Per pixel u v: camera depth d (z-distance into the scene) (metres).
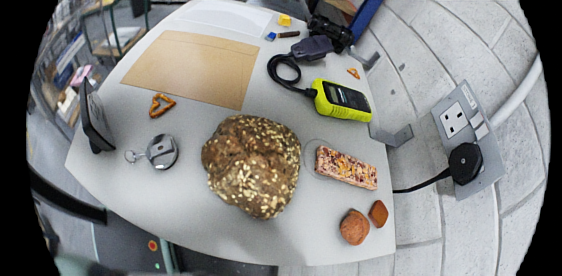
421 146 0.250
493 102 0.100
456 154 0.131
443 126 0.175
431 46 0.234
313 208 0.192
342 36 0.360
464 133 0.135
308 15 0.477
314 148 0.234
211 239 0.137
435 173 0.206
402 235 0.231
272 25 0.373
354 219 0.172
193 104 0.200
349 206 0.209
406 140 0.284
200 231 0.137
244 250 0.144
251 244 0.149
